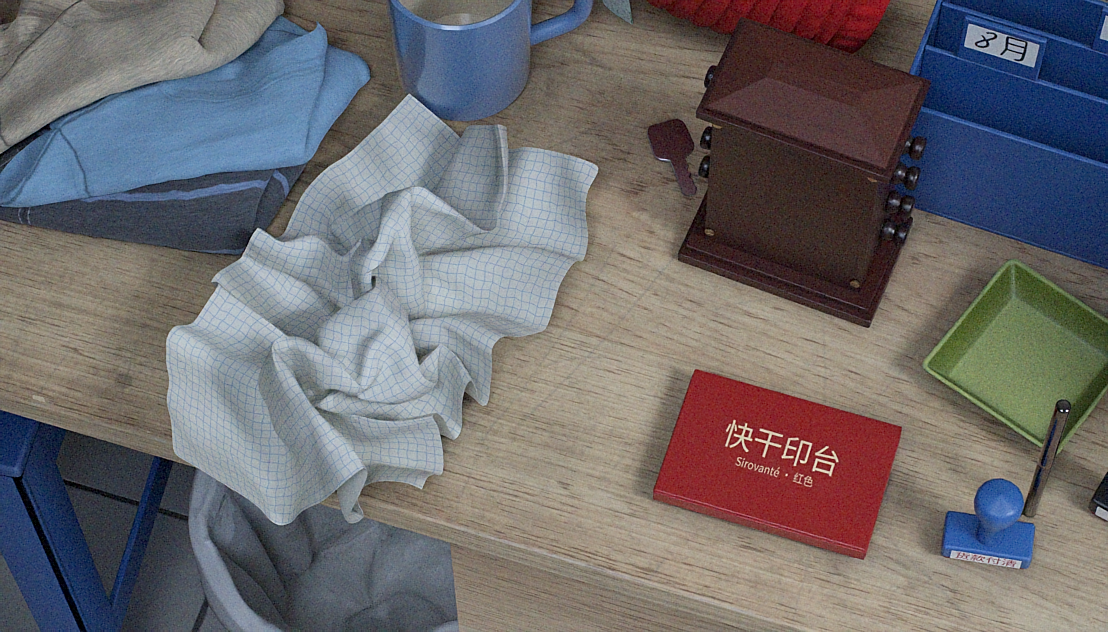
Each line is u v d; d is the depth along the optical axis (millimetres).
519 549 1405
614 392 1447
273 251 1447
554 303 1473
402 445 1419
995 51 1409
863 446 1415
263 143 1455
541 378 1451
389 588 2200
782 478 1405
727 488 1402
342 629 2174
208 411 1408
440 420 1409
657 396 1446
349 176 1503
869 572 1397
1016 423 1431
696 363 1456
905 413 1442
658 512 1413
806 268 1463
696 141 1525
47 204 1481
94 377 1449
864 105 1356
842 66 1372
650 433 1435
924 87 1372
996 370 1448
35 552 1853
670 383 1450
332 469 1365
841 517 1395
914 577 1395
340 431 1420
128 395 1444
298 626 2177
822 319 1469
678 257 1483
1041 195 1449
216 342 1418
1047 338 1458
